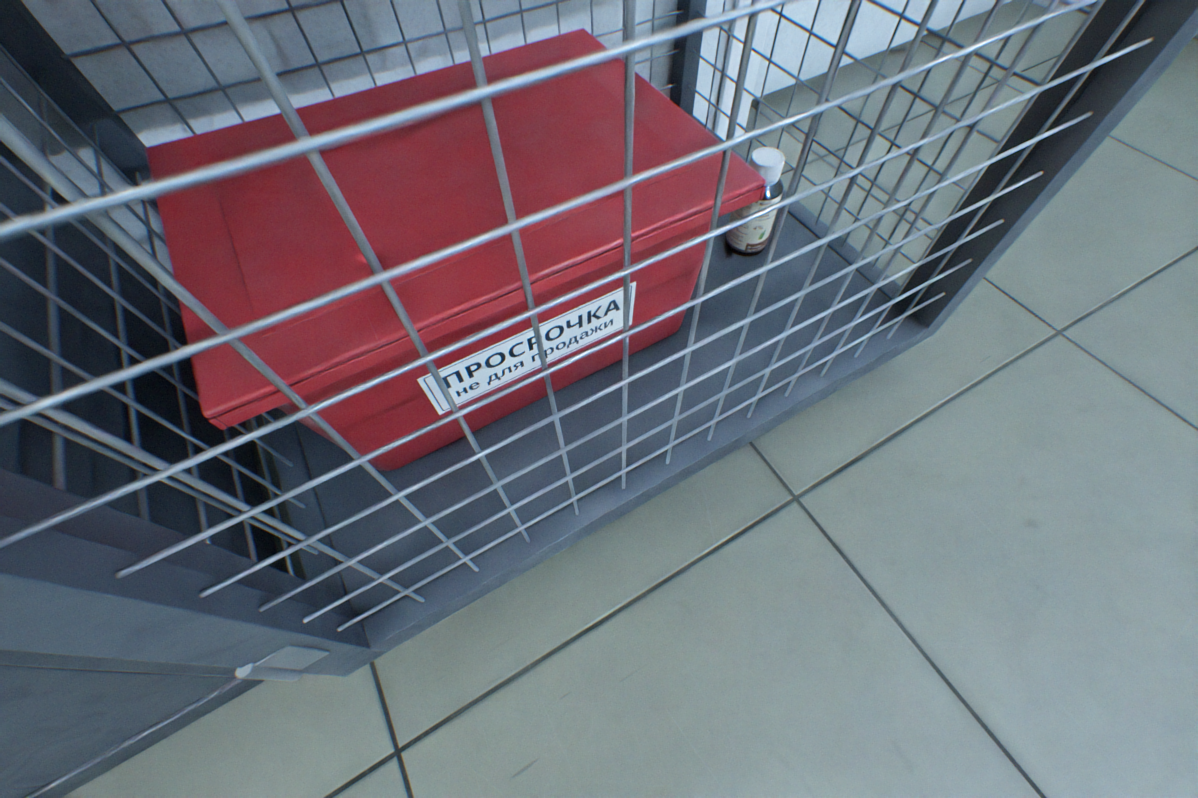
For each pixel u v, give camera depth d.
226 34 0.422
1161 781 0.385
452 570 0.379
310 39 0.450
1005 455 0.521
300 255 0.312
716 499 0.499
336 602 0.284
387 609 0.357
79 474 0.302
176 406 0.434
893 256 0.333
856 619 0.441
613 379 0.466
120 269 0.462
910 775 0.386
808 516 0.489
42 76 0.360
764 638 0.434
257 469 0.520
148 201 0.416
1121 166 0.760
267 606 0.246
